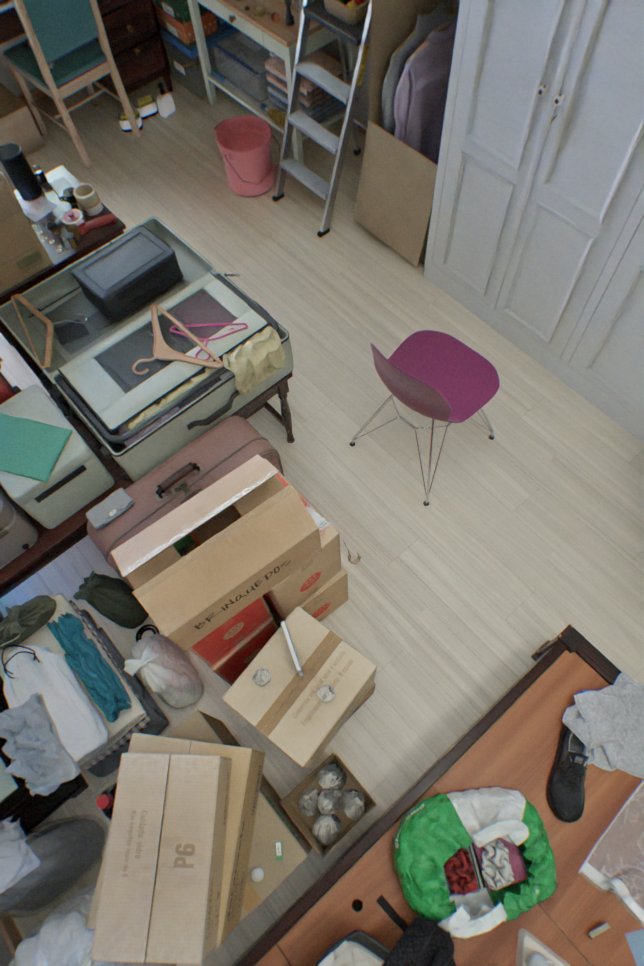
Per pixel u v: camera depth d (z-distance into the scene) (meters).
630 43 1.785
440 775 1.907
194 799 1.439
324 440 2.836
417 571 2.546
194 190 3.614
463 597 2.490
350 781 2.205
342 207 3.501
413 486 2.716
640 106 1.869
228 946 2.012
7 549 2.007
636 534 2.576
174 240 2.479
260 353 2.096
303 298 3.215
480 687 2.335
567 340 2.723
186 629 1.607
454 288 3.109
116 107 3.988
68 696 1.943
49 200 2.644
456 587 2.509
